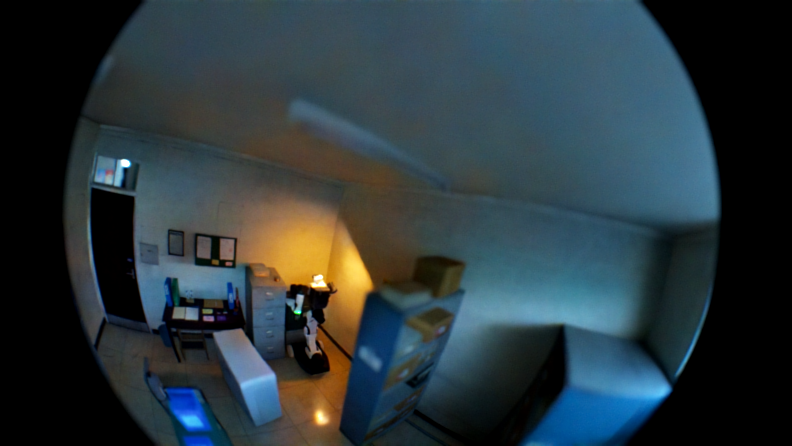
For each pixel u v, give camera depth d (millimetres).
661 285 475
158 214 1371
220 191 2022
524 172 862
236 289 2206
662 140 139
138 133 896
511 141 611
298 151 1592
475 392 1465
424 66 375
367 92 541
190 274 1769
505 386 1292
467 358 1637
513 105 413
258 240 2518
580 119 325
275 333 2220
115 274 719
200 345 1510
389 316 1169
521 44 218
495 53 269
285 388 1769
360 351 1298
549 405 581
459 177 1363
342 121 809
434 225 2157
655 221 512
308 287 2306
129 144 826
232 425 820
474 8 182
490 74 335
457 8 193
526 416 678
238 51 315
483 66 318
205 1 100
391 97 549
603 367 451
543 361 1141
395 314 1143
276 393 1254
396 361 1216
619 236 905
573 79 226
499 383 1342
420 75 413
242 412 1077
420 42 300
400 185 2489
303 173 2841
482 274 1727
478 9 181
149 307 1172
